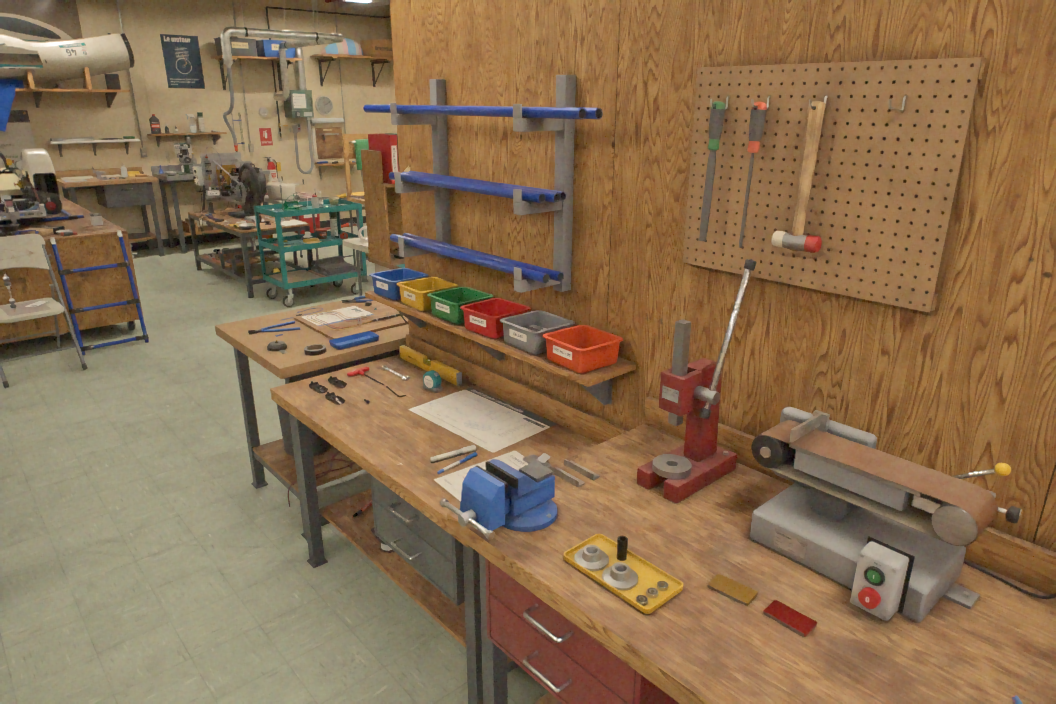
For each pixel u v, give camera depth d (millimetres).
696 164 1665
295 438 2598
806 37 1432
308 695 2162
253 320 3149
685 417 1859
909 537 1348
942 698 1071
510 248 2294
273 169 9190
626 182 1869
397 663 2286
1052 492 1281
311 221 9471
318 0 9149
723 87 1568
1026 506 1319
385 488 2061
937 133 1271
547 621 1398
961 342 1340
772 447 1409
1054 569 1282
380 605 2547
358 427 2240
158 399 4282
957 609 1259
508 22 2070
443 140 2408
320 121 9502
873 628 1213
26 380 4562
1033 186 1201
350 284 6946
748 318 1680
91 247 5088
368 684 2204
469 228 2438
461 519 1415
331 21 9329
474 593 1845
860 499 1319
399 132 2634
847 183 1411
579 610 1259
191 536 2945
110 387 4457
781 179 1514
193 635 2402
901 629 1211
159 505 3168
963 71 1220
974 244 1287
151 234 8265
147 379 4585
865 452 1343
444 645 2362
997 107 1215
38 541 2908
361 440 2155
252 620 2472
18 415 4060
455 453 2056
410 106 2239
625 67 1788
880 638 1191
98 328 5596
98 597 2583
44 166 5443
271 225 6551
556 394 2282
